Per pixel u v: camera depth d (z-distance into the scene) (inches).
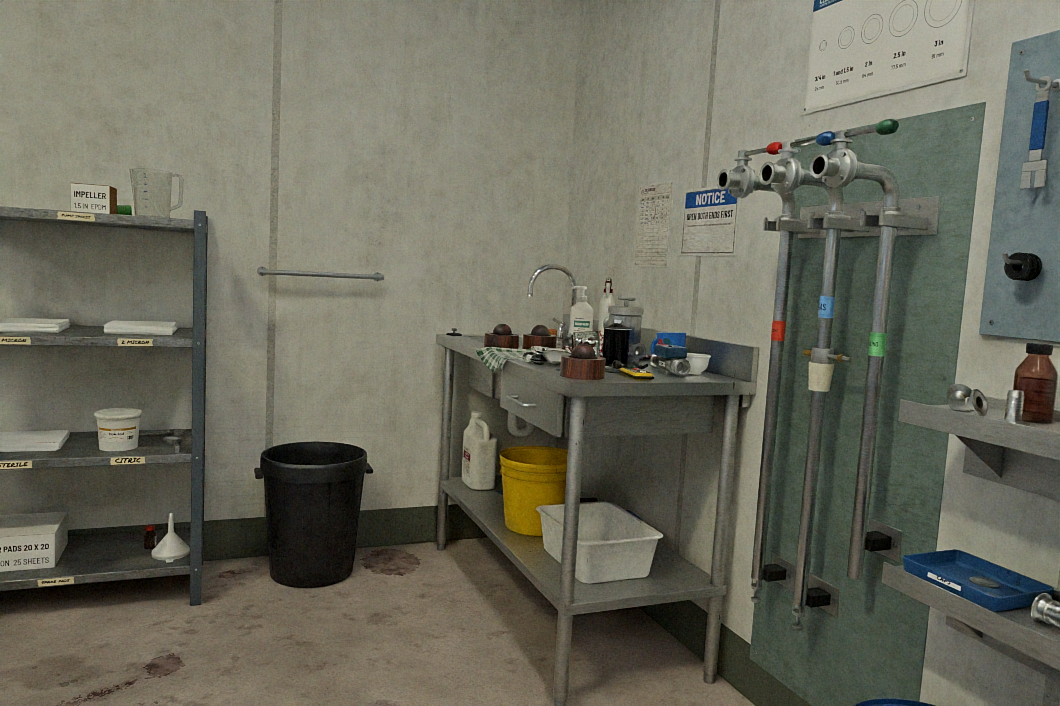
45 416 106.01
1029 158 54.60
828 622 74.57
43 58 101.26
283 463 105.44
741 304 87.78
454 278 125.60
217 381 113.81
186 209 109.66
